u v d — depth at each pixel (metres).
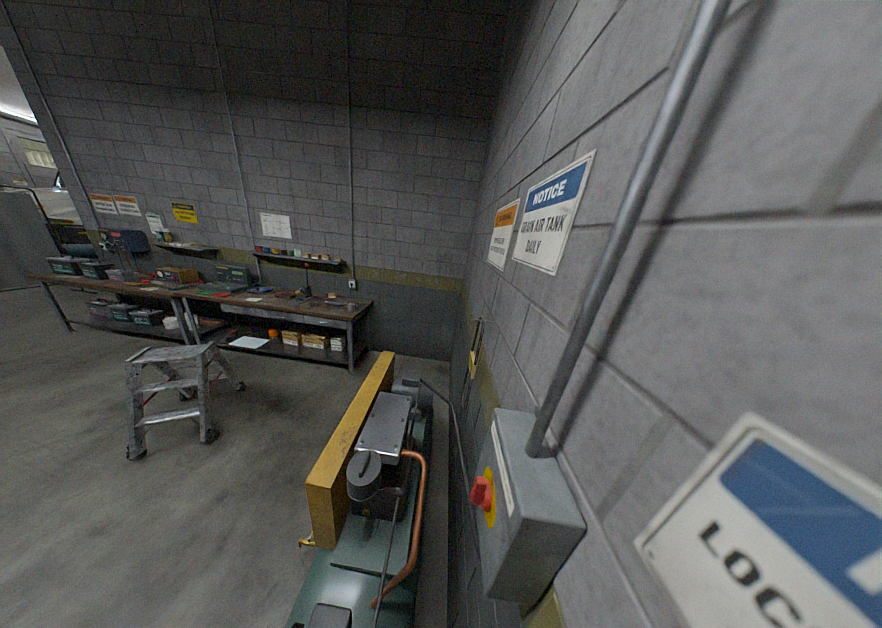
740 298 0.175
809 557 0.127
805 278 0.145
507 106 1.340
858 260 0.127
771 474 0.145
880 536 0.109
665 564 0.197
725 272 0.187
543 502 0.312
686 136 0.236
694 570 0.177
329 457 0.788
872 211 0.127
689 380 0.202
